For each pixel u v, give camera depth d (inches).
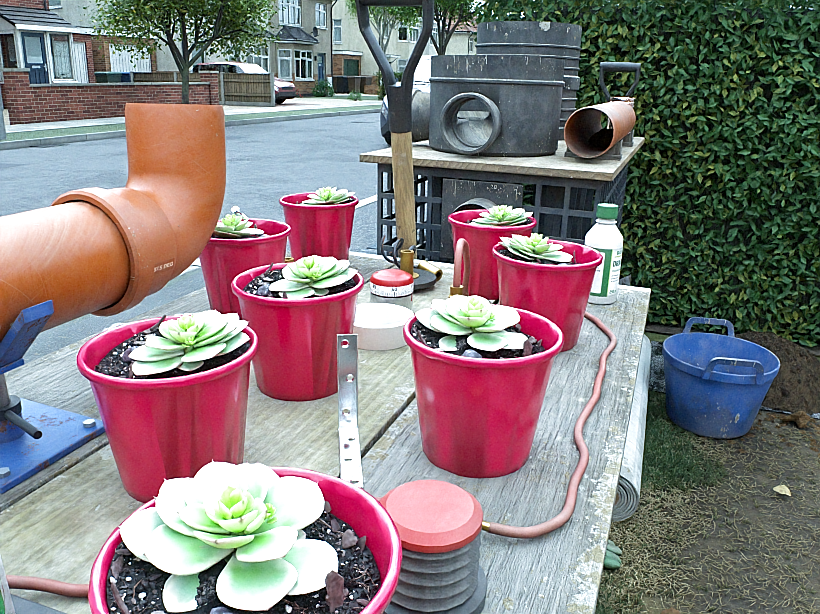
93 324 106.28
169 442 19.39
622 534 59.97
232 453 21.10
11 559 17.86
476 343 22.05
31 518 19.60
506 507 20.94
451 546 15.41
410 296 37.00
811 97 91.31
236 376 20.09
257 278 28.89
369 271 46.03
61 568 17.64
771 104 93.71
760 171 96.15
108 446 23.65
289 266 27.64
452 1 999.48
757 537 59.66
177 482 13.14
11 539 18.65
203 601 11.04
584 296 32.29
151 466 19.71
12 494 20.68
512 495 21.56
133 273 25.37
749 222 102.76
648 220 105.78
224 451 20.68
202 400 19.27
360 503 13.53
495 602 17.04
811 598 52.24
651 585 53.72
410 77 43.24
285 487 13.45
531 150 59.71
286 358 26.47
